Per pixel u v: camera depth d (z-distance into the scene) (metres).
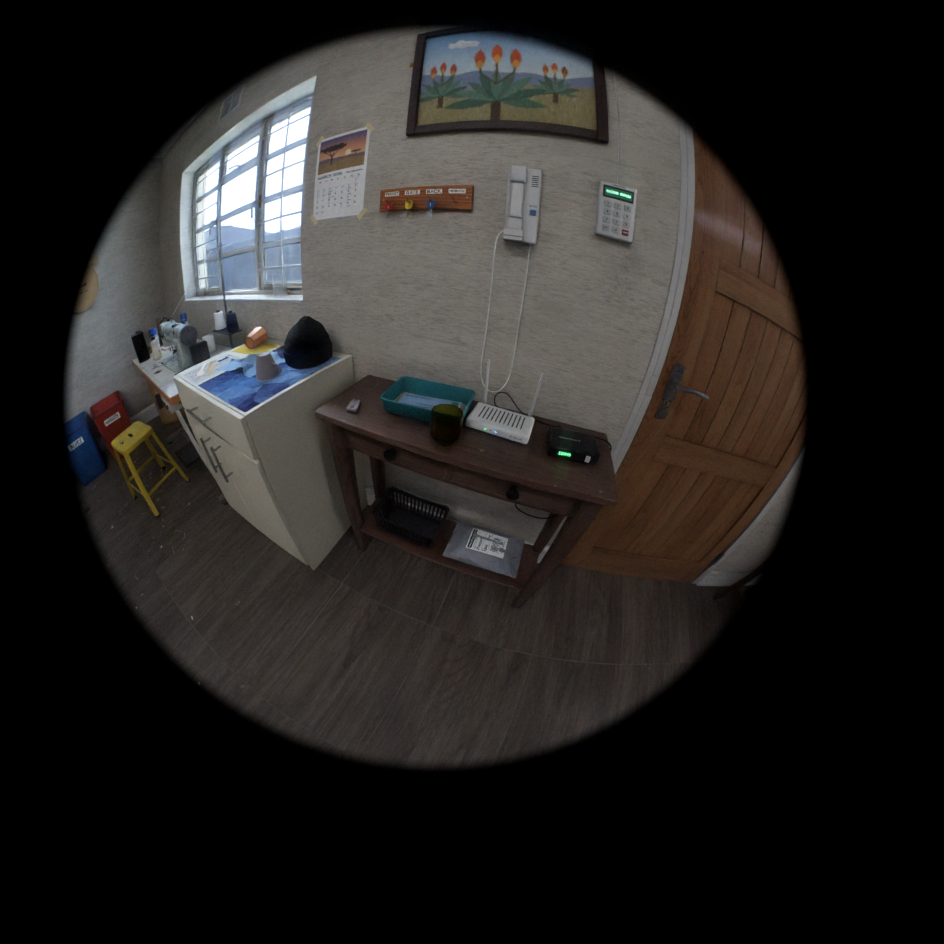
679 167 0.359
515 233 0.607
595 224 0.552
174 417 1.820
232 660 0.555
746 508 0.618
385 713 0.530
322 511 1.050
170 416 1.783
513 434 0.702
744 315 0.444
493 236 0.674
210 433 0.798
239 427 0.637
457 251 0.730
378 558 1.156
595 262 0.598
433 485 1.186
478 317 0.797
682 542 0.818
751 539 0.622
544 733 0.426
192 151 0.863
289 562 1.054
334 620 0.852
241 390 0.738
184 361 1.053
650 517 0.845
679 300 0.530
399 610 0.935
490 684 0.650
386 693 0.606
